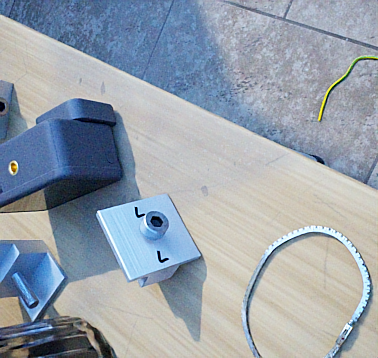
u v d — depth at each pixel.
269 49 1.111
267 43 1.115
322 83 1.038
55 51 0.358
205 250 0.276
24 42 0.378
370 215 0.230
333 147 1.014
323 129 1.028
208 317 0.271
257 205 0.261
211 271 0.273
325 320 0.237
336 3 1.037
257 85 1.119
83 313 0.321
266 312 0.253
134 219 0.274
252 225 0.262
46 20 1.531
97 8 1.416
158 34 1.287
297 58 1.073
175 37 1.256
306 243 0.245
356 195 0.234
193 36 1.227
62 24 1.490
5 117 0.377
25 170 0.284
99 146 0.298
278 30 1.103
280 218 0.254
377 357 0.223
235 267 0.265
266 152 0.261
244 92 1.136
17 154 0.288
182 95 1.229
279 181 0.256
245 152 0.268
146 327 0.293
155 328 0.289
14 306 0.357
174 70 1.249
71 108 0.291
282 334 0.248
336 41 1.030
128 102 0.316
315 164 0.247
